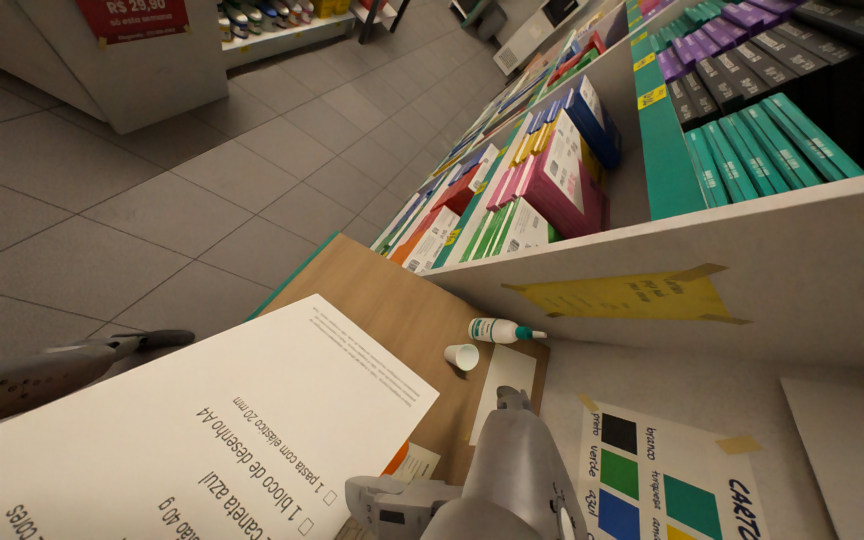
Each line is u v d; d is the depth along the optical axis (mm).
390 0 1991
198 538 134
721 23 413
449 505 97
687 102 329
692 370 385
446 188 1084
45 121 773
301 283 285
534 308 435
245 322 246
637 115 786
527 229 448
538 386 508
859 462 244
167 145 938
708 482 305
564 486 124
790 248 169
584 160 657
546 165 435
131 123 862
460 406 379
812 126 195
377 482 143
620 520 331
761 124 229
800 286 197
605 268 258
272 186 1128
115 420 155
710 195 215
